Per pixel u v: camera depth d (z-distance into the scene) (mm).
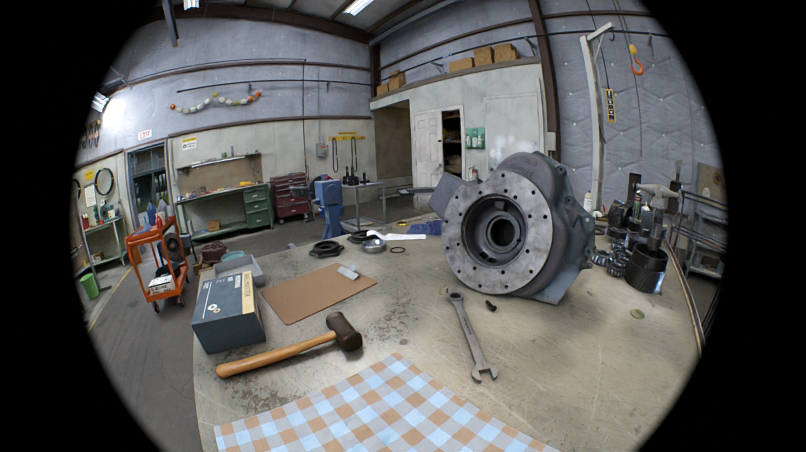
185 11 2104
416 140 4937
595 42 1918
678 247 1520
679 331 265
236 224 4182
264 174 4676
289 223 4758
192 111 3202
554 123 2775
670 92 1267
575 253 548
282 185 4481
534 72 2704
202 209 3891
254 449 205
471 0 3157
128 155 2463
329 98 5219
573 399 267
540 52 2525
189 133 3356
